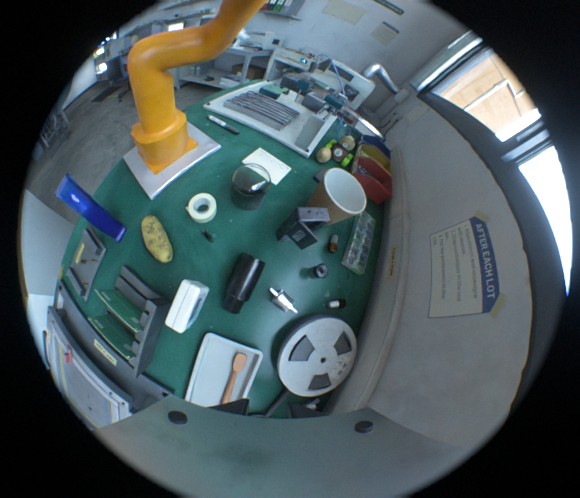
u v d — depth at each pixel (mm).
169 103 149
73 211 404
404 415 113
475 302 131
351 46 713
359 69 966
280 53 806
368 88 605
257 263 240
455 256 207
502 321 66
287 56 832
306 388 222
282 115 394
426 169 373
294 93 514
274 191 348
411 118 550
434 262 254
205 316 232
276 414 210
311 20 479
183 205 263
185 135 242
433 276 243
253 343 250
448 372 109
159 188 237
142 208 223
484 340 83
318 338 261
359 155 469
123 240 193
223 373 208
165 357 175
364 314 357
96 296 132
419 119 476
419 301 249
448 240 237
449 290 193
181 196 264
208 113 337
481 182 168
